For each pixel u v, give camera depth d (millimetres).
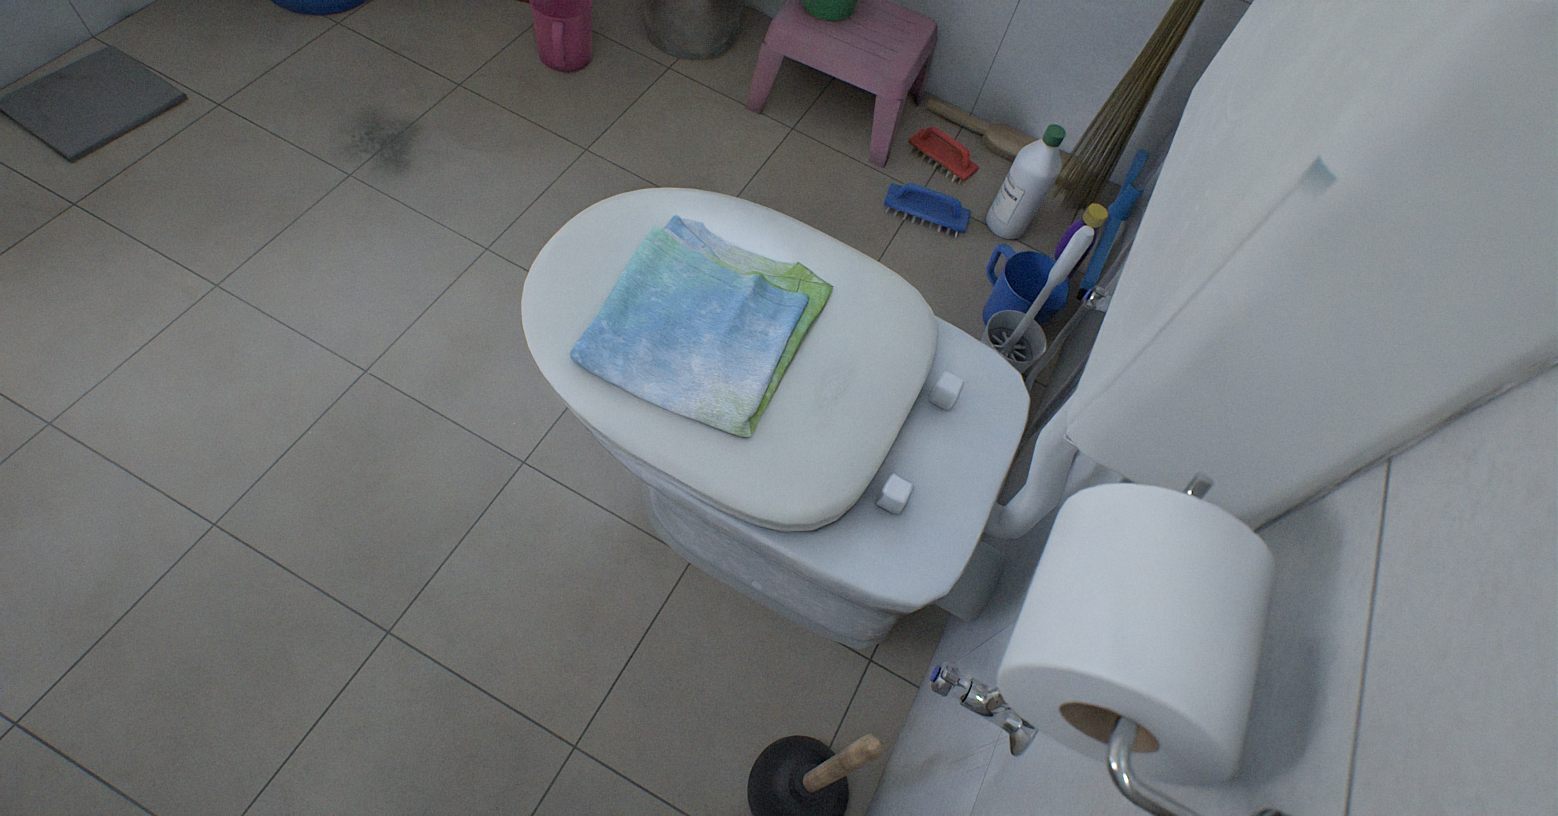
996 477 937
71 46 1536
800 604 1179
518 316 1407
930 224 1649
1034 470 844
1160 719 338
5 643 1050
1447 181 282
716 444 850
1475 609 301
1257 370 380
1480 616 297
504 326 1393
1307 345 357
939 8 1698
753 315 918
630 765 1097
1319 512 433
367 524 1196
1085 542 383
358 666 1102
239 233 1400
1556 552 281
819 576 865
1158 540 366
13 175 1386
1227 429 417
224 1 1661
